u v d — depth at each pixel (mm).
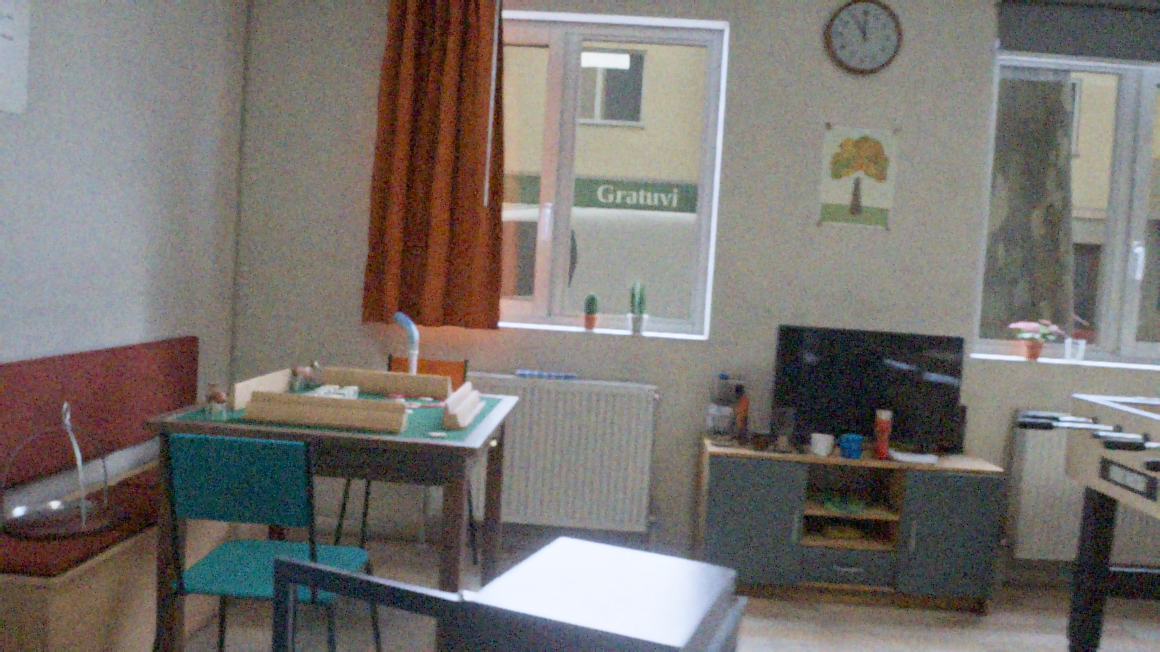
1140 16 3445
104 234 2745
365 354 3709
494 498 2933
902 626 3094
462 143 3495
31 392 2342
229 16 3490
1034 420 2750
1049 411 3517
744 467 3235
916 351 3351
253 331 3730
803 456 3253
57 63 2445
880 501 3450
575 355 3661
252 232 3706
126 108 2815
